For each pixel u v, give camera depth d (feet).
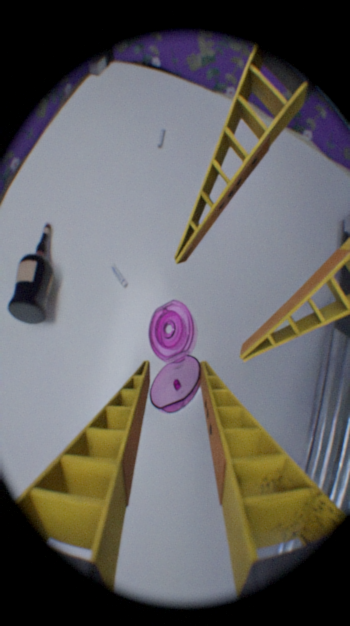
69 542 0.198
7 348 1.074
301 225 1.395
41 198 1.269
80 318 1.146
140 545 0.953
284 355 1.206
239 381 1.156
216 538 0.989
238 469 0.242
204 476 1.047
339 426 1.021
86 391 1.077
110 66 1.585
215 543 0.983
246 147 1.488
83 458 0.233
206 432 1.091
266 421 1.126
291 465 0.234
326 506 0.182
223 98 1.583
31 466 0.971
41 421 1.023
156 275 1.232
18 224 1.221
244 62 1.337
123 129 1.428
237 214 1.361
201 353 1.167
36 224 1.231
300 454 1.105
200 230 0.407
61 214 1.257
